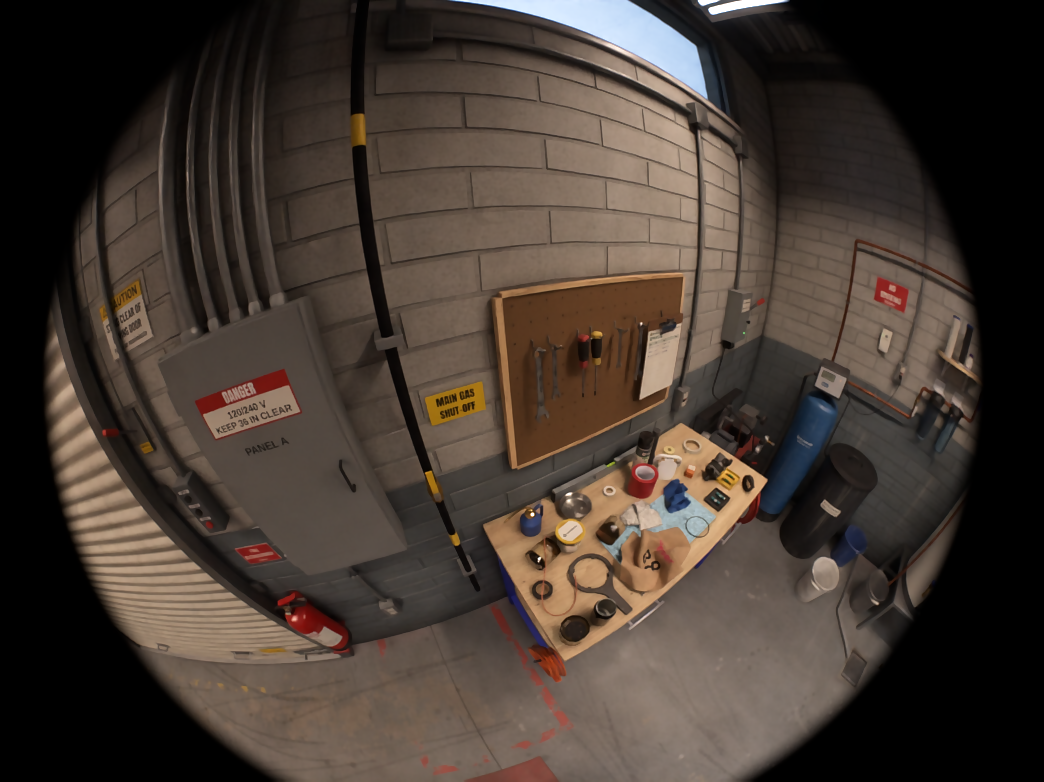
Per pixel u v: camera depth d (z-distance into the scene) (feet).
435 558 3.331
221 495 1.720
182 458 1.426
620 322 2.946
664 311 3.227
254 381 1.353
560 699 2.838
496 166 1.842
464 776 1.450
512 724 2.453
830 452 3.555
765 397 5.939
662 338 3.239
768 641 2.584
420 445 2.232
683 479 3.660
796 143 2.837
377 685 2.920
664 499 3.401
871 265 2.480
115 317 0.729
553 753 1.876
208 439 1.269
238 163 0.919
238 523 1.885
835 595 2.510
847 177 2.158
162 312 1.039
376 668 3.243
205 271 1.092
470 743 2.090
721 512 3.010
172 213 0.758
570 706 2.690
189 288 1.075
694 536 2.794
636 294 2.895
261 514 1.646
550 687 3.072
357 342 1.948
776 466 4.823
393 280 1.897
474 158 1.744
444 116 1.496
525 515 3.108
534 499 3.672
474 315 2.290
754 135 2.942
